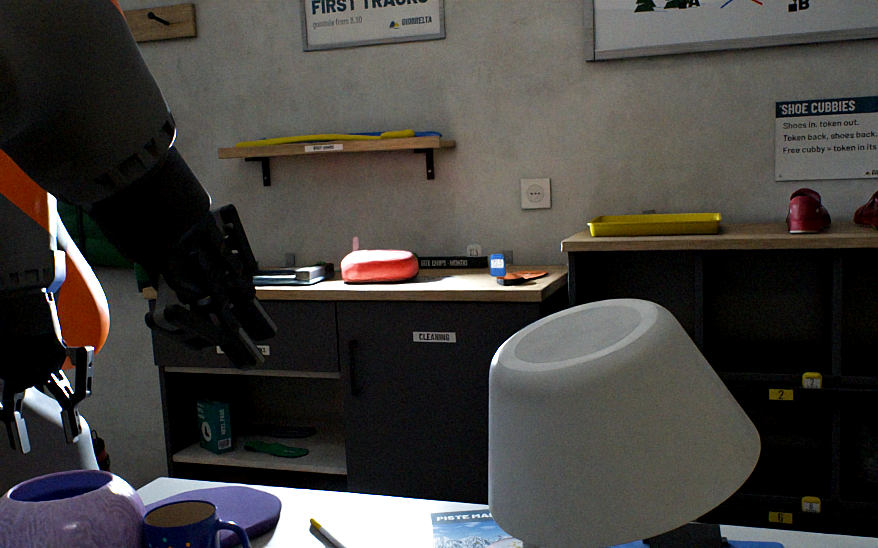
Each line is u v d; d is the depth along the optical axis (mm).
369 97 2701
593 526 577
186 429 2658
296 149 2647
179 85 2906
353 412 2356
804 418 2403
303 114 2779
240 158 2873
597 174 2515
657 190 2468
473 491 2278
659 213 2476
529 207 2582
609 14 2430
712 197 2424
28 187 998
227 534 1169
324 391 2864
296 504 1307
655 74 2426
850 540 1104
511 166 2591
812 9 2269
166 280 633
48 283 1026
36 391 1479
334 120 2749
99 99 558
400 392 2303
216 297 663
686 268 2445
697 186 2433
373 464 2359
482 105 2592
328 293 2318
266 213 2872
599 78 2475
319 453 2547
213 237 672
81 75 544
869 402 1995
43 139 557
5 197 981
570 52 2490
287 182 2831
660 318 614
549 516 593
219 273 683
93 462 1491
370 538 1178
